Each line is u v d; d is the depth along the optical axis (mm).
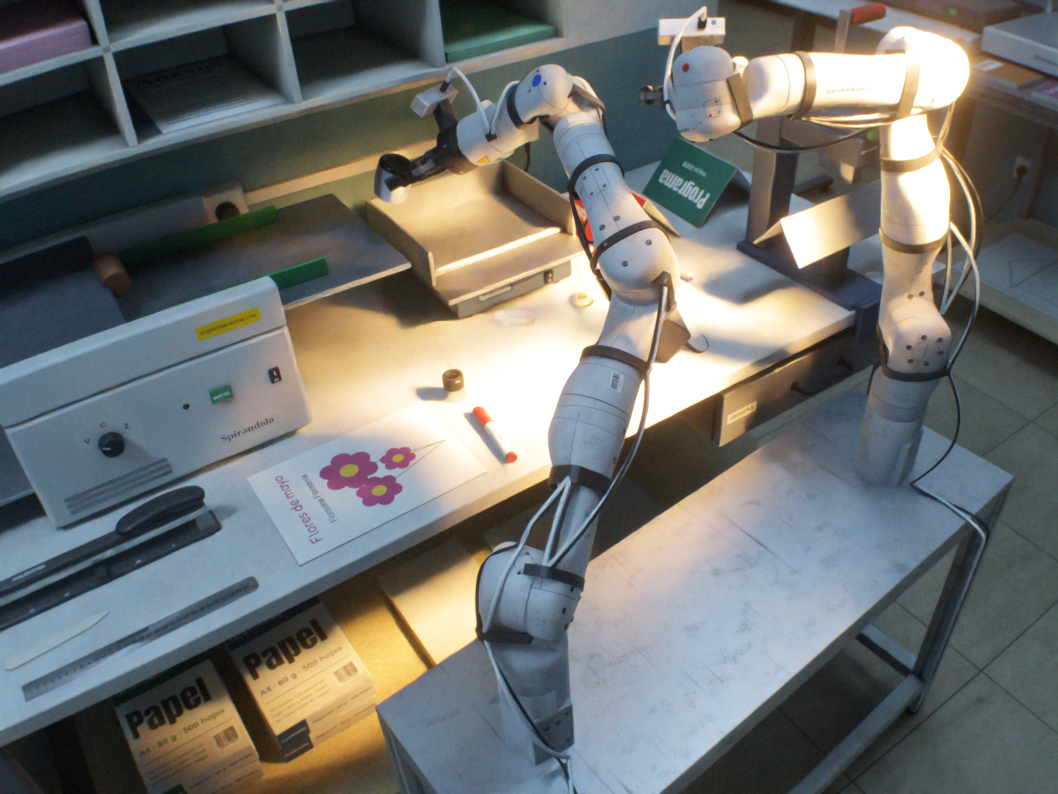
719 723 1158
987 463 1527
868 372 2915
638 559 1385
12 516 1257
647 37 1974
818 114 1530
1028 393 2795
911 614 2140
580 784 1098
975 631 2089
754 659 1233
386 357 1542
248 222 1483
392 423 1391
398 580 2019
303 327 1628
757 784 1816
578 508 972
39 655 1059
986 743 1851
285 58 1221
